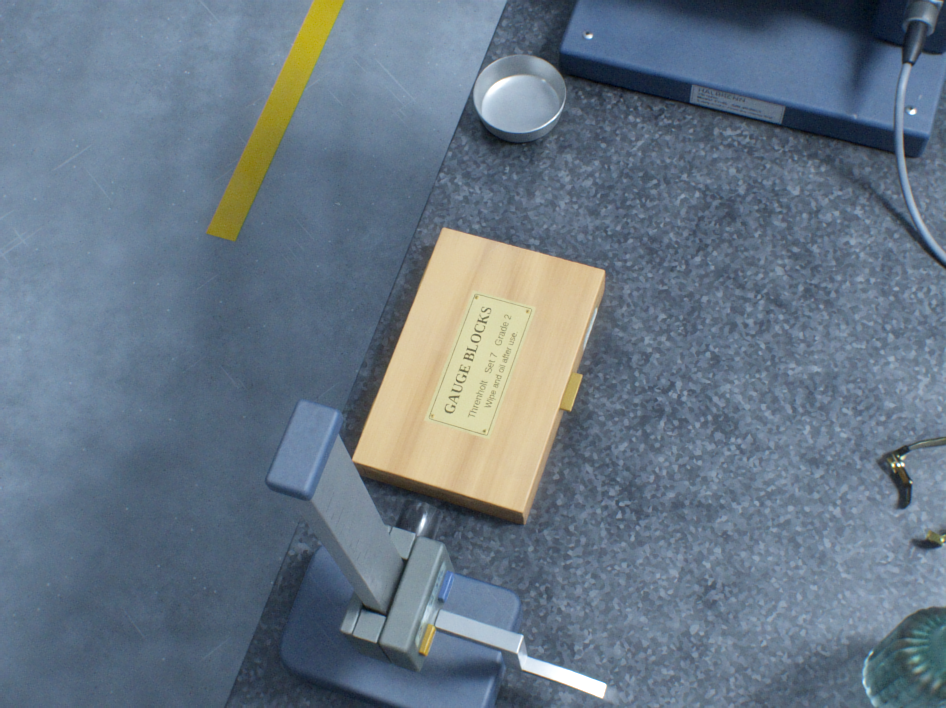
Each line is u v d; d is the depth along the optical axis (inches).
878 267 41.49
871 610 37.52
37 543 77.32
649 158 43.55
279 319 81.66
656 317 41.39
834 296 41.23
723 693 36.96
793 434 39.64
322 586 37.24
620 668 37.42
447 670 36.11
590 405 40.45
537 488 39.53
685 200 42.87
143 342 81.74
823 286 41.38
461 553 39.00
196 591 75.56
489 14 89.11
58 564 76.75
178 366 80.96
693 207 42.75
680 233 42.43
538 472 38.77
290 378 80.12
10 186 86.71
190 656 74.17
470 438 38.91
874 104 42.13
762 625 37.58
